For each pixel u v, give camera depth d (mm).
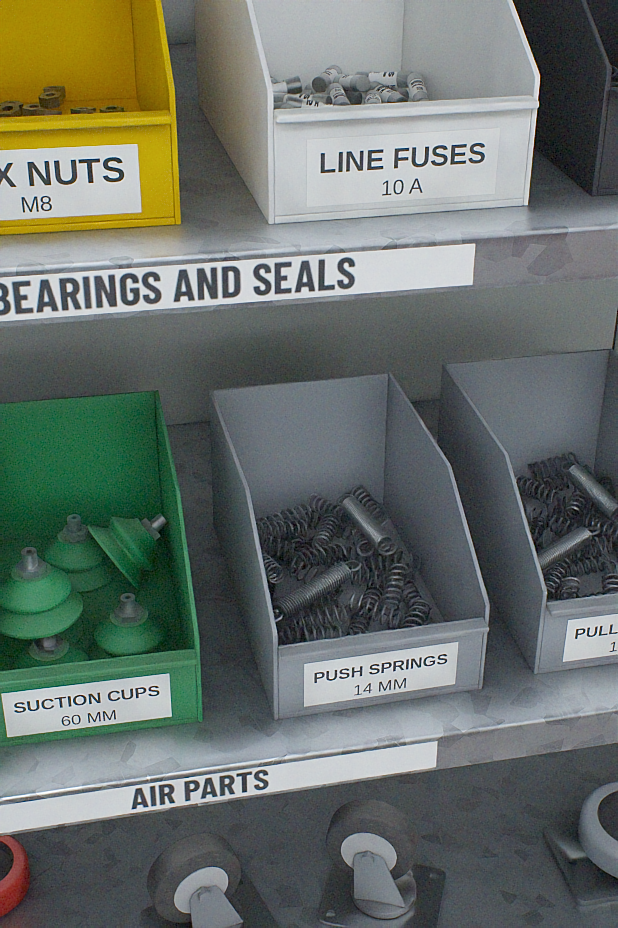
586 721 843
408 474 966
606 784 1186
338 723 830
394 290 658
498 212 683
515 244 661
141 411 966
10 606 819
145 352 1139
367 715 837
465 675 851
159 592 942
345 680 829
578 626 860
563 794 1235
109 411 961
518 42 674
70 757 801
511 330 1207
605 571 970
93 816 792
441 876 1144
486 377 1017
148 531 928
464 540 853
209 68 794
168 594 940
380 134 654
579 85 706
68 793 779
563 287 1196
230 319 1141
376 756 818
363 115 637
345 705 840
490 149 671
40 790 777
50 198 642
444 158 668
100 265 619
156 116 625
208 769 795
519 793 1236
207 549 997
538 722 835
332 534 966
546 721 836
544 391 1035
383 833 1071
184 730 823
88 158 636
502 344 1213
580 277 678
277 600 888
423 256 652
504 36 691
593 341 1233
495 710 842
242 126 706
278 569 922
